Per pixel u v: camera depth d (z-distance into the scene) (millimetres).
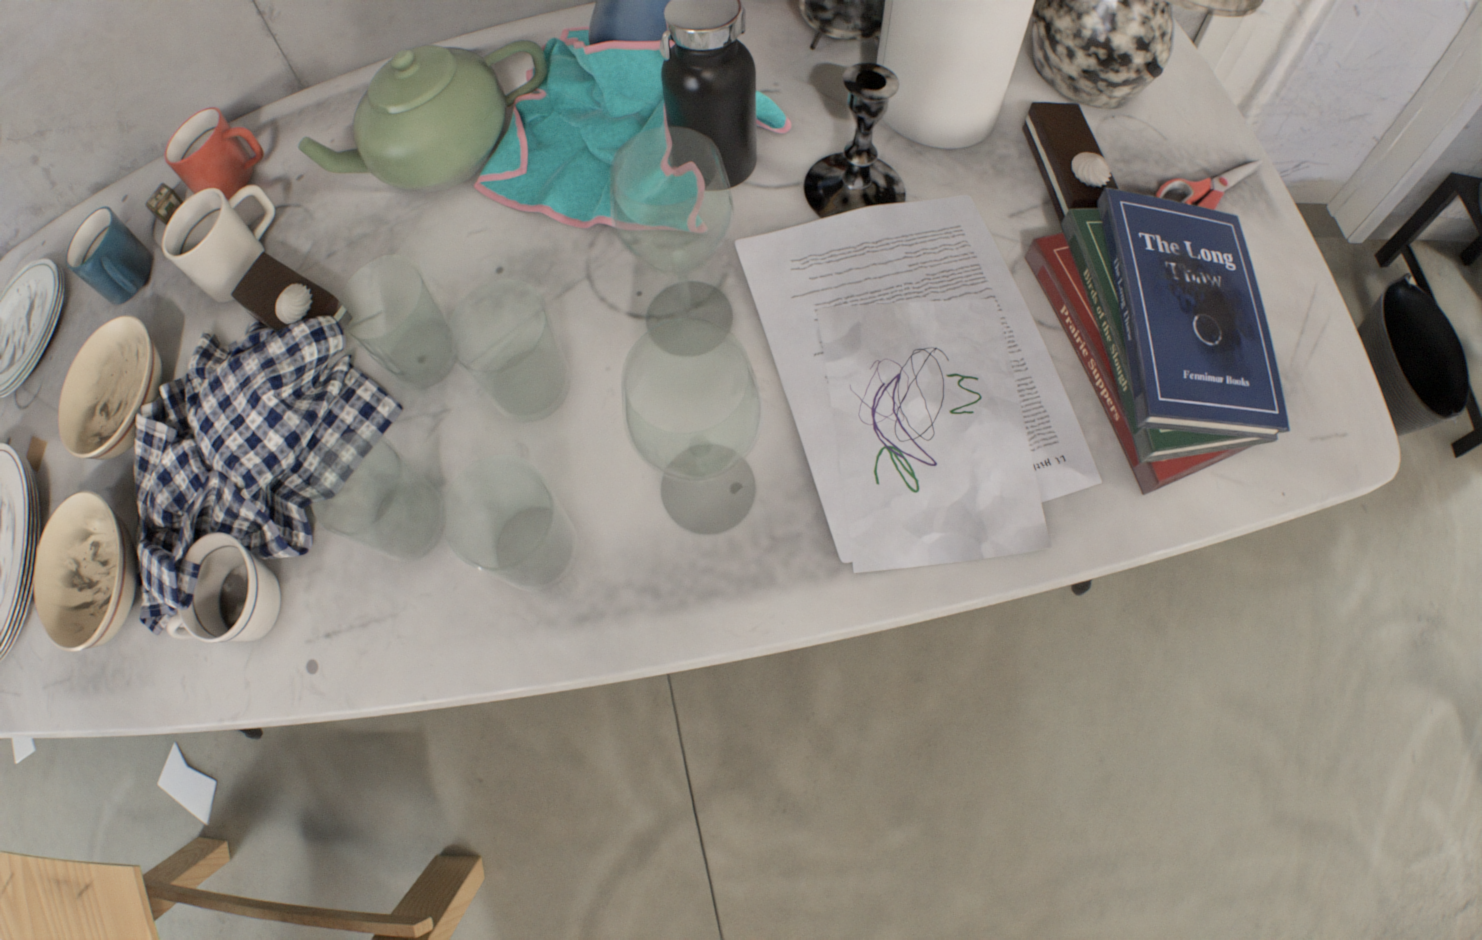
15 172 612
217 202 606
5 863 448
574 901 1166
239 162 672
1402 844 1104
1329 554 1304
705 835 1200
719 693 1268
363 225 674
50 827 1148
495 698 573
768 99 670
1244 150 697
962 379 612
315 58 713
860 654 1282
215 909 866
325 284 656
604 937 1147
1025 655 1273
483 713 1260
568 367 622
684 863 1186
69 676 546
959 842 1185
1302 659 1246
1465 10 769
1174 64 736
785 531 581
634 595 569
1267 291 641
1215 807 1175
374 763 1232
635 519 585
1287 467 588
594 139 664
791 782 1223
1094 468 590
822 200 658
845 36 708
